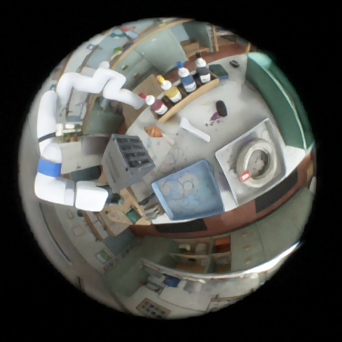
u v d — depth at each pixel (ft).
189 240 4.393
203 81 0.659
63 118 2.173
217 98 0.763
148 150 1.450
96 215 6.446
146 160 1.307
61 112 1.690
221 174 0.985
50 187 0.199
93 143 5.165
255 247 1.125
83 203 0.507
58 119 1.799
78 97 2.061
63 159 3.685
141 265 3.385
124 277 1.896
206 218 3.952
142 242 5.874
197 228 4.328
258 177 0.647
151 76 1.376
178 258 3.506
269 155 0.523
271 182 0.562
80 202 0.478
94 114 3.025
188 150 1.135
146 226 6.918
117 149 0.980
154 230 6.480
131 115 1.920
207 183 1.089
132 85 2.828
